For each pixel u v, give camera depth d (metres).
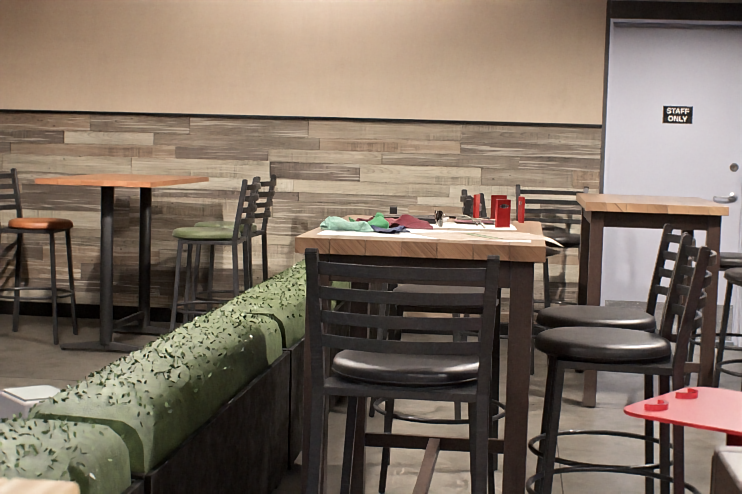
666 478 3.941
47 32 8.836
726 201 8.494
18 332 8.235
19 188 8.940
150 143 8.799
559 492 4.812
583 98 8.439
